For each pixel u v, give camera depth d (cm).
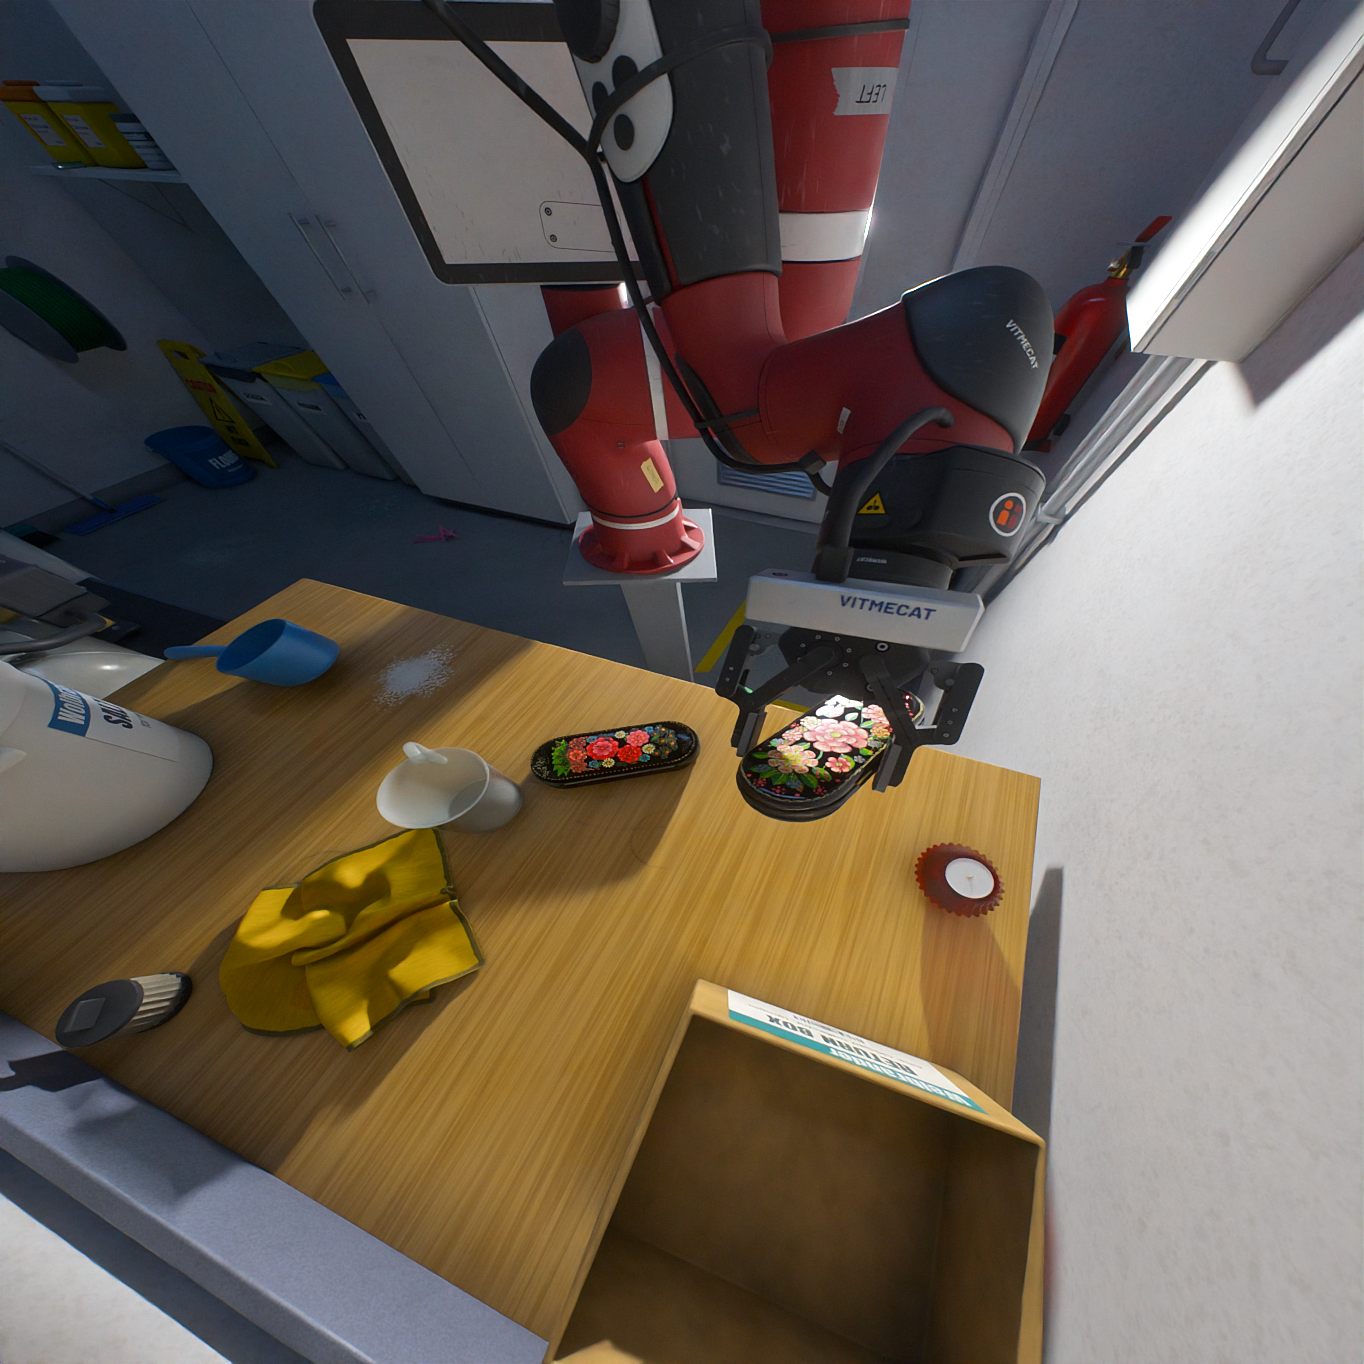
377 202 112.2
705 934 38.4
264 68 96.2
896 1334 25.8
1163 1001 29.6
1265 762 30.4
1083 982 36.2
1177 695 40.5
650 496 64.1
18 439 192.5
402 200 37.2
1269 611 35.4
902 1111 31.5
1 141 164.1
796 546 207.6
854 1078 32.5
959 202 112.7
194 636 113.6
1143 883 35.1
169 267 196.1
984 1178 26.5
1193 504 51.2
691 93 20.6
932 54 95.6
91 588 124.4
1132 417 71.3
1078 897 40.8
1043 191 102.1
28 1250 23.7
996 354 20.3
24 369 187.0
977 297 20.3
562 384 43.9
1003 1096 32.3
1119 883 37.2
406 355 150.3
